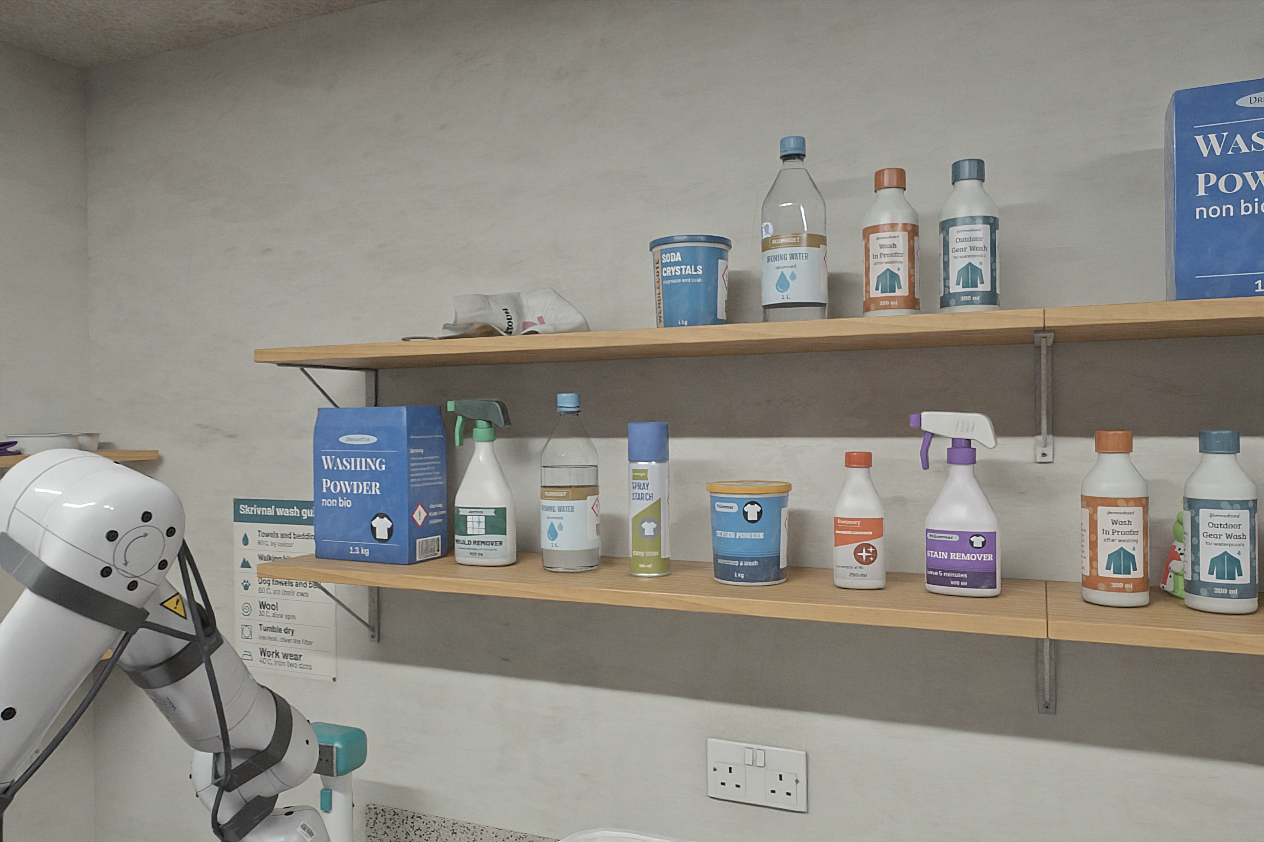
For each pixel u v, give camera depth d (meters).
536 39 1.478
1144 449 1.142
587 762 1.451
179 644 0.719
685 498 1.383
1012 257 1.200
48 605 0.577
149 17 1.653
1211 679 1.115
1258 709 1.096
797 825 1.318
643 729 1.412
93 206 1.892
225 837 0.811
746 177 1.342
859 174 1.277
